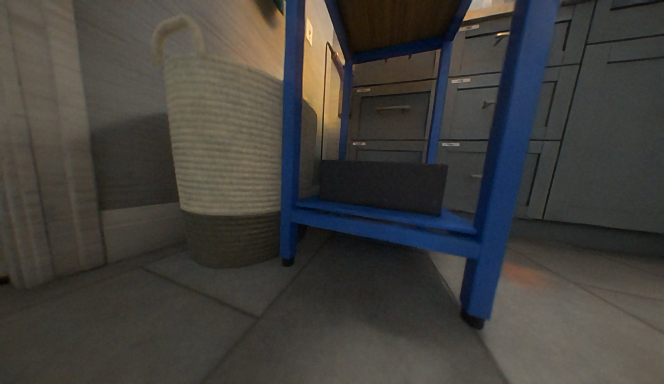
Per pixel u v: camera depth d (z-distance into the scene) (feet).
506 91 0.588
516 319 0.741
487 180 0.642
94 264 0.869
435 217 0.850
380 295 0.831
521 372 0.530
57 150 0.746
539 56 0.529
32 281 0.721
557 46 1.544
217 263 0.938
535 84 0.539
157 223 1.106
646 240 1.653
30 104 0.680
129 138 0.972
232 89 0.783
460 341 0.619
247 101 0.823
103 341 0.533
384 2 1.273
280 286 0.844
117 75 0.906
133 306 0.668
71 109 0.761
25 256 0.702
